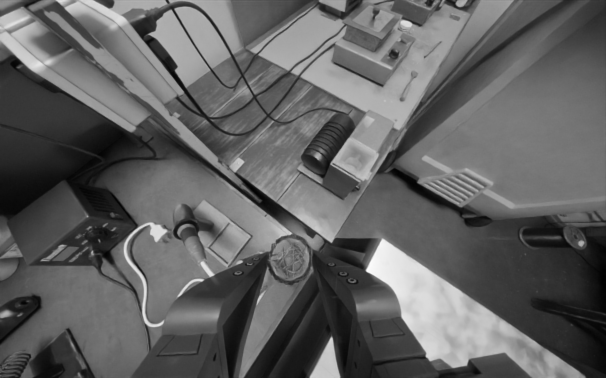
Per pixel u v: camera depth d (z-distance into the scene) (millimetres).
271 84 500
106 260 332
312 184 399
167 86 197
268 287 322
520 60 418
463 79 733
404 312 293
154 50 187
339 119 355
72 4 148
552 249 1098
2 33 129
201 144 269
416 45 588
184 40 451
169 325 52
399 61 484
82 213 278
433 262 1059
